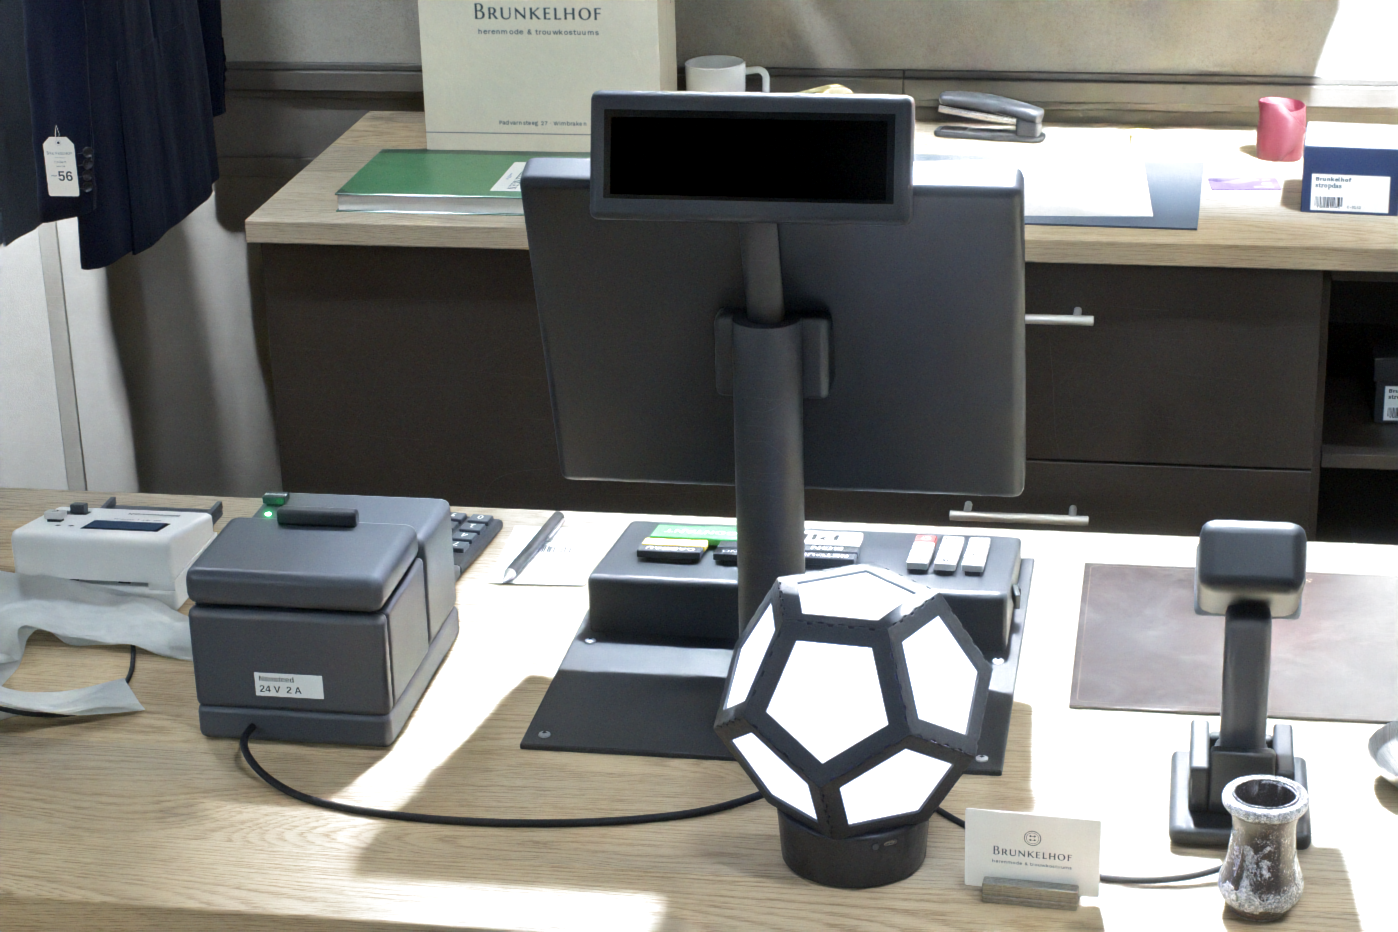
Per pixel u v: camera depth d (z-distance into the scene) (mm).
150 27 3555
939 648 1716
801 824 1751
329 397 3489
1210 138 3635
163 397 4126
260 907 1750
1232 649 1769
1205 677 2015
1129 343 3280
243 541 1964
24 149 3599
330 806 1867
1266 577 1733
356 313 3440
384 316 3435
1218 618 2110
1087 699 1987
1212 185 3421
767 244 1821
